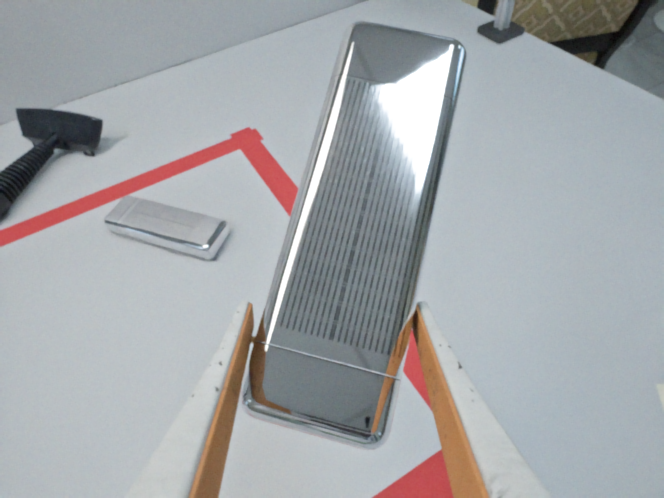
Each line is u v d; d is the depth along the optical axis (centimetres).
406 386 39.5
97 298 48.6
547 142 58.9
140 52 76.3
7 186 57.2
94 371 43.0
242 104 70.8
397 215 15.0
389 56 16.6
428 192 15.2
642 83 192.0
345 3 90.0
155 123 69.4
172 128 68.1
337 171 15.4
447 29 81.0
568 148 57.8
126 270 50.8
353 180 15.3
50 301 48.9
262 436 37.8
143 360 43.3
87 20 69.3
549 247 47.9
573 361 39.7
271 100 70.9
